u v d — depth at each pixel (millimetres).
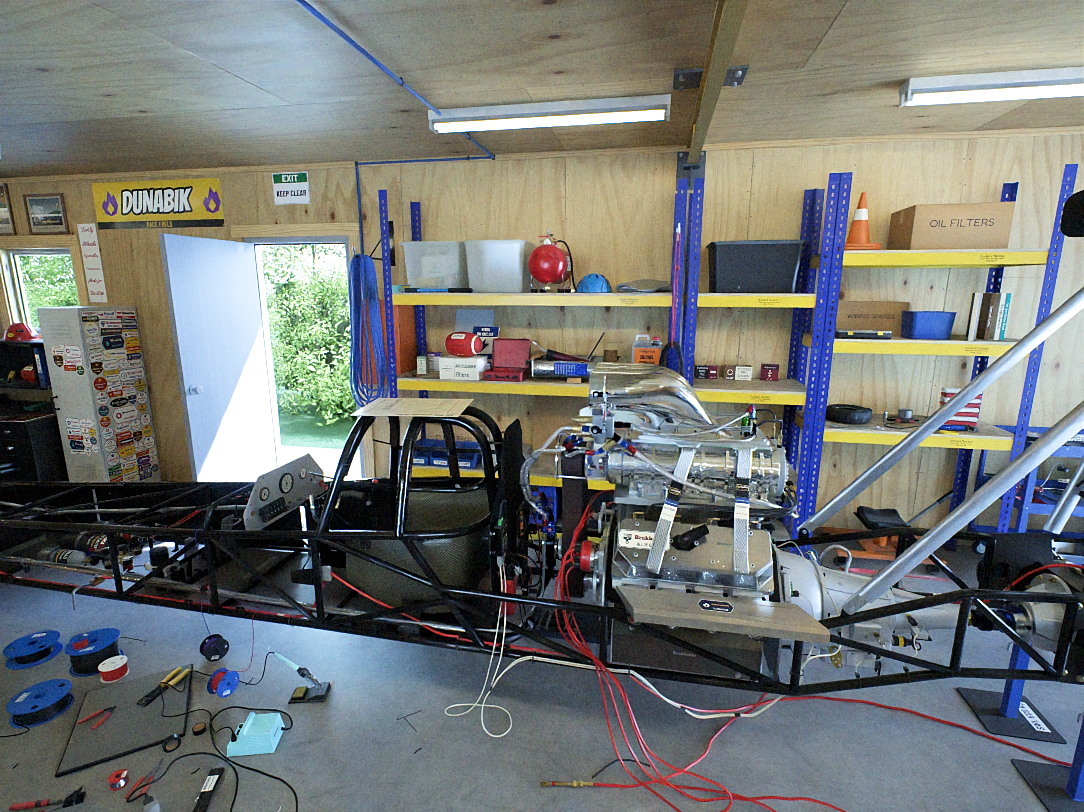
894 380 3575
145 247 4490
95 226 4544
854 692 2361
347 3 1789
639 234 3706
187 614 2921
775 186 3484
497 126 2865
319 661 2553
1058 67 2296
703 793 1887
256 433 4378
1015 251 2841
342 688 2381
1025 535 2114
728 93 2605
